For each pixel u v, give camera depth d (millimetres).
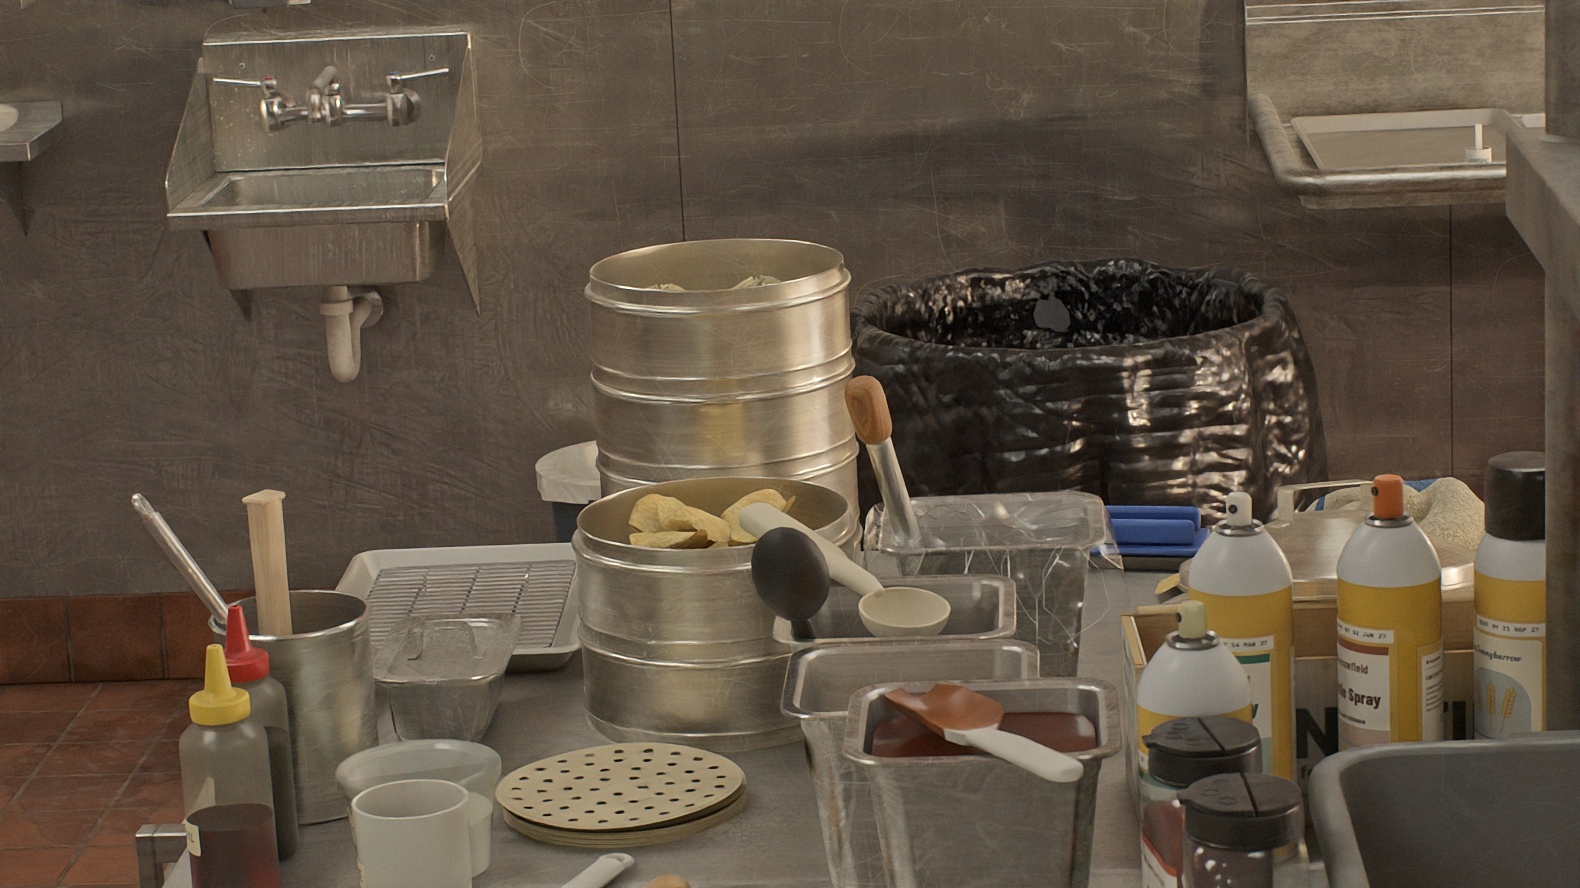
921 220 5918
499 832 2730
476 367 6021
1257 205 5881
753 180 5919
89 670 6183
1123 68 5839
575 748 2907
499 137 5925
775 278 3212
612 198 5939
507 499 6073
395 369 6030
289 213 5579
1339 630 2570
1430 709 2562
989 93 5862
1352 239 5885
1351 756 2276
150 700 6077
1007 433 4686
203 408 6065
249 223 5586
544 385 6022
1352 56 5761
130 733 5914
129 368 6056
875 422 2822
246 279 5660
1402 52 5755
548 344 6005
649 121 5905
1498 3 5734
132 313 6032
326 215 5576
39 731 5948
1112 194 5890
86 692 6137
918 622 2748
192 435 6078
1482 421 5946
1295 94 5781
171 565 6135
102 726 5956
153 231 5996
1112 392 4654
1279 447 4856
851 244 5935
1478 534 3176
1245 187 5875
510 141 5925
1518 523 2530
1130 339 5189
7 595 6165
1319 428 4954
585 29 5874
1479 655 2570
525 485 6066
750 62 5872
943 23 5839
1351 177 5100
